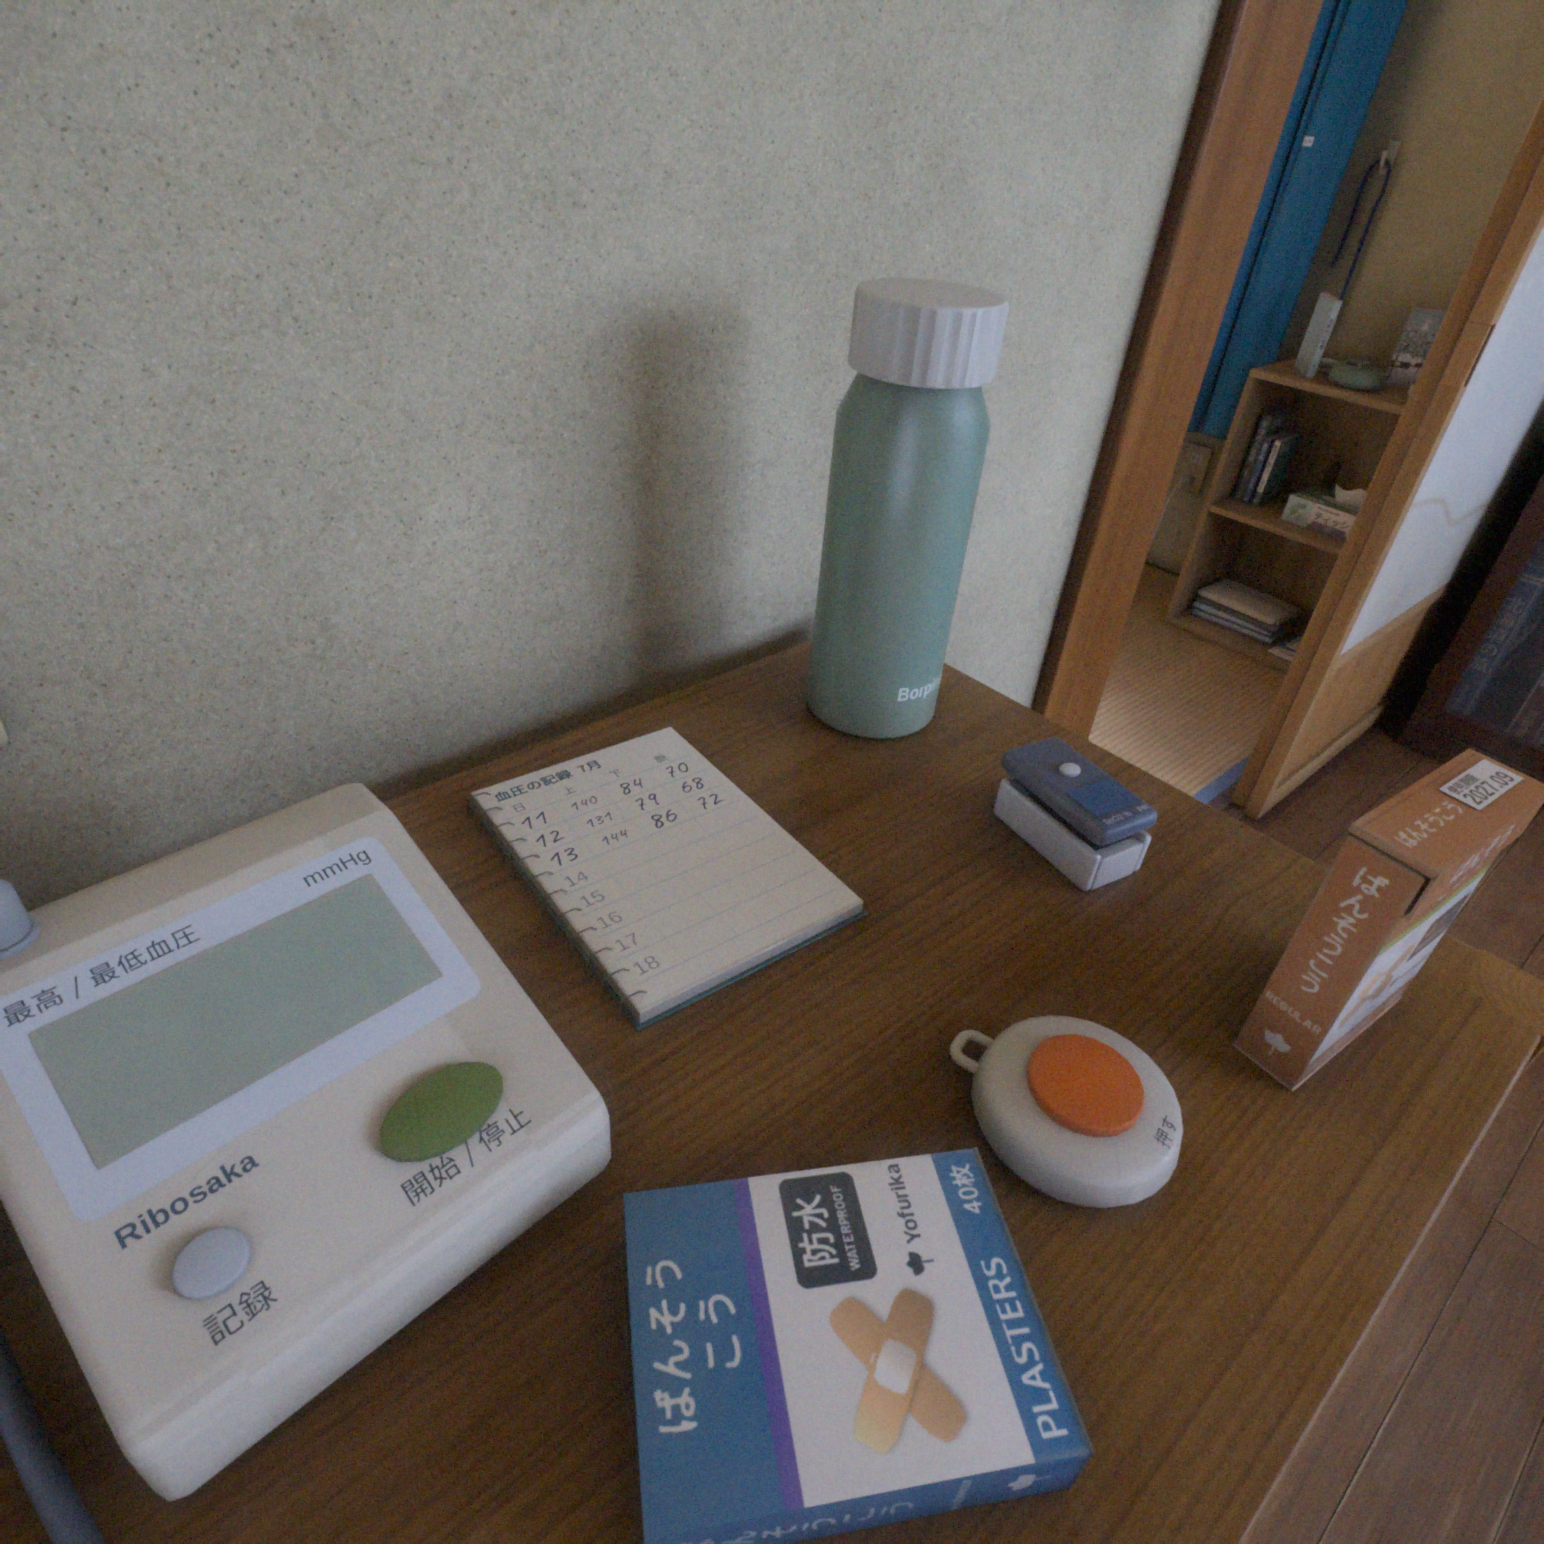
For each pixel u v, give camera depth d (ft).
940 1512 0.799
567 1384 0.862
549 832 1.428
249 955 0.933
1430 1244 3.987
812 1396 0.793
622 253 1.451
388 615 1.482
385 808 1.085
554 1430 0.833
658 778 1.553
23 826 1.279
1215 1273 0.984
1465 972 1.357
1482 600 6.458
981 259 1.976
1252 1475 0.841
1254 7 2.085
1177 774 6.648
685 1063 1.146
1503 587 6.345
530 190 1.318
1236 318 8.008
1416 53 6.800
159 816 1.395
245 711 1.405
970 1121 1.108
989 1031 1.216
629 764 1.578
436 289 1.299
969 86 1.738
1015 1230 1.006
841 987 1.258
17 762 1.238
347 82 1.123
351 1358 0.830
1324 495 7.682
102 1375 0.720
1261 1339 0.934
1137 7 1.924
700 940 1.273
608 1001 1.214
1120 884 1.460
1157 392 2.604
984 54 1.725
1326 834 6.209
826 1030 1.200
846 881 1.424
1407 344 7.032
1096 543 2.790
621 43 1.305
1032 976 1.296
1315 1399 0.894
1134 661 7.940
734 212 1.544
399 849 1.054
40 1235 0.757
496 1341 0.887
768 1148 1.064
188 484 1.214
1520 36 6.382
